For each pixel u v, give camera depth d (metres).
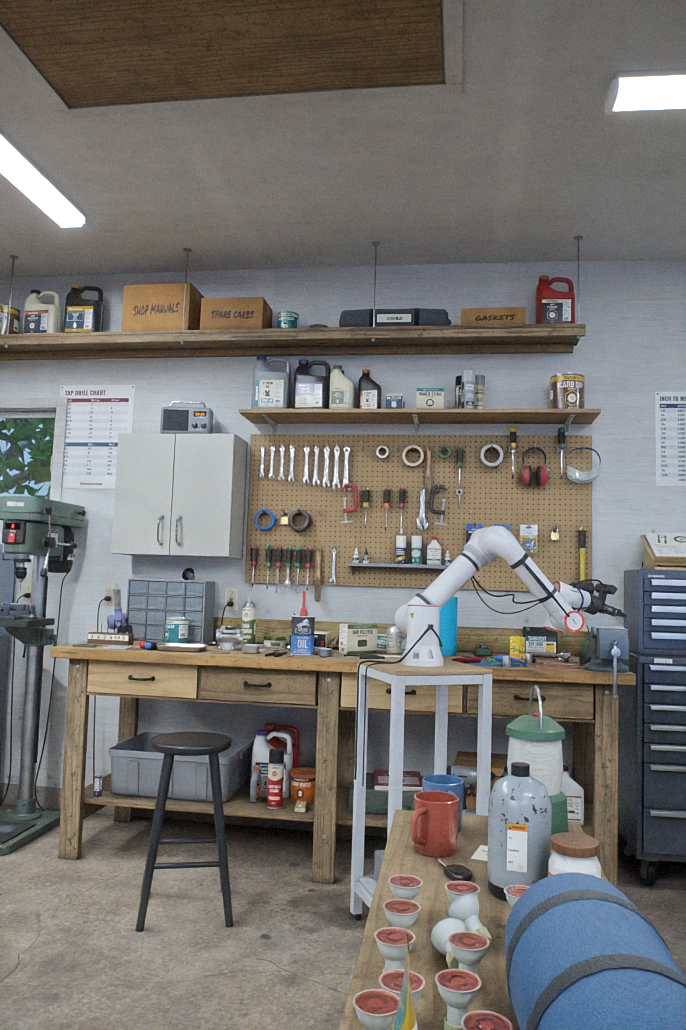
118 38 2.305
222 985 2.274
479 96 2.552
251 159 2.988
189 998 2.195
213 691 3.214
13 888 2.917
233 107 2.632
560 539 3.686
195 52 2.362
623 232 3.501
